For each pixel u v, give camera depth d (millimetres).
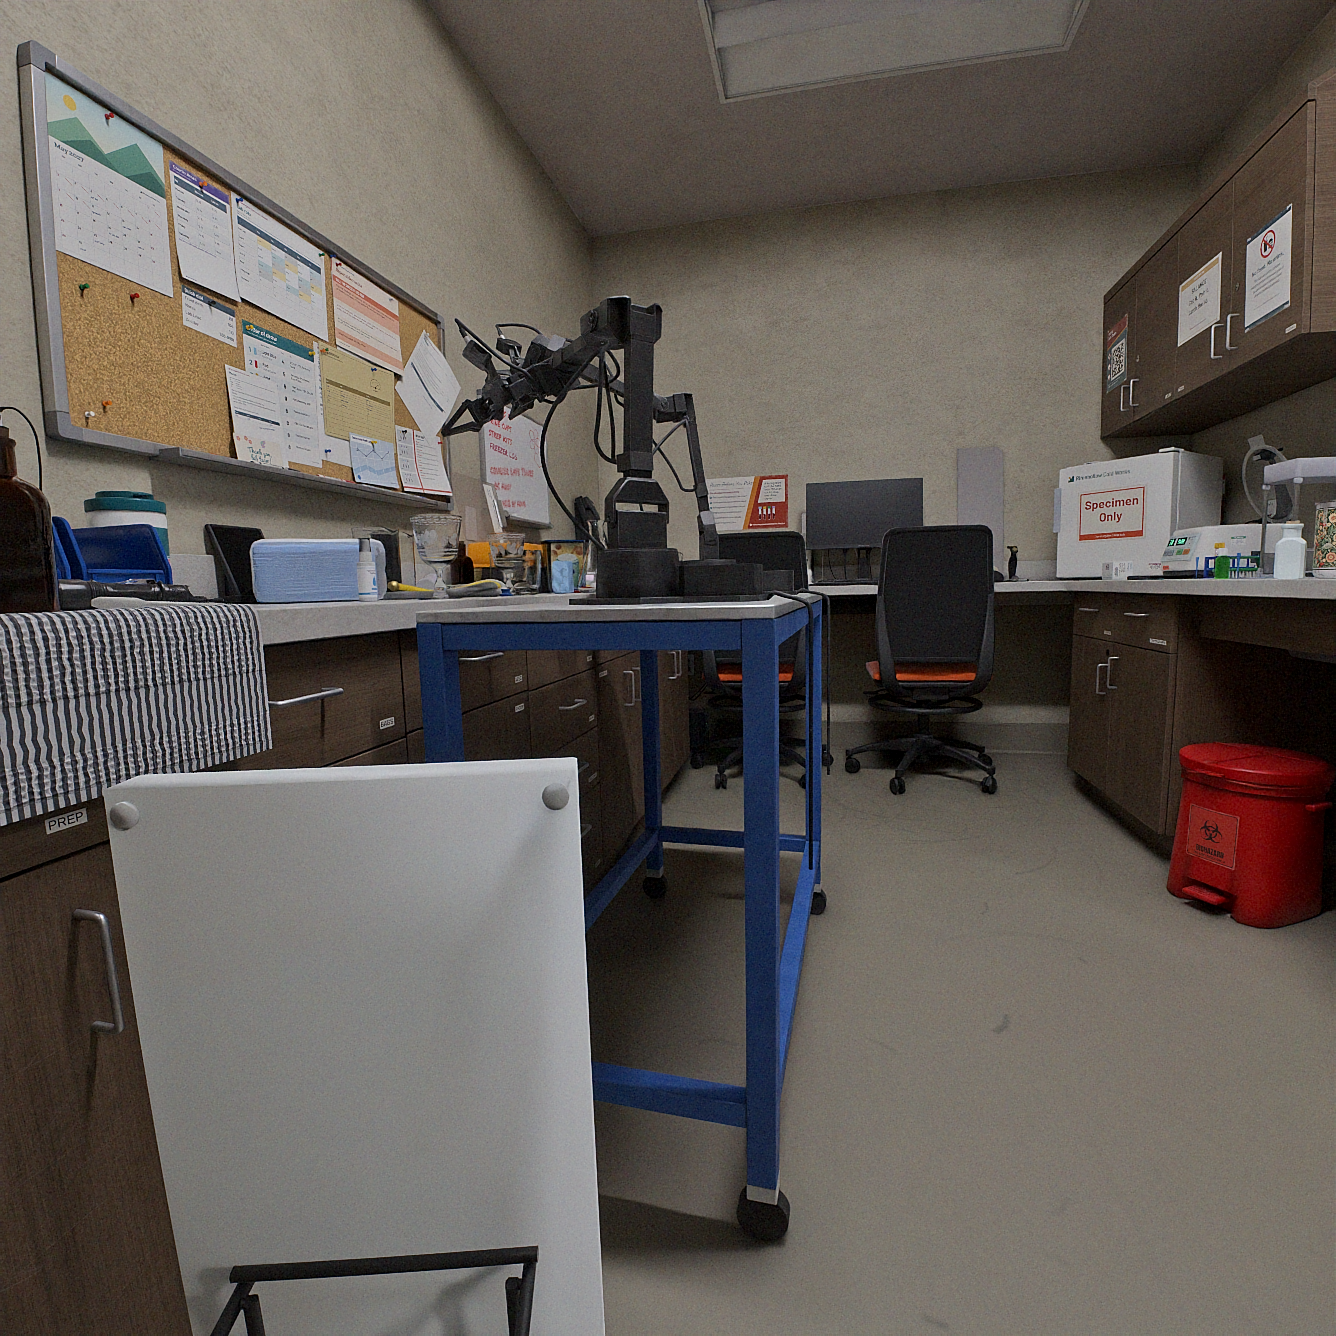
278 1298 232
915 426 3361
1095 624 2513
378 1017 223
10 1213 493
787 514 3549
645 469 1039
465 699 1180
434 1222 233
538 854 221
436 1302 237
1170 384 2507
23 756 486
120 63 1145
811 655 1011
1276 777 1599
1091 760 2548
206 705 639
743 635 796
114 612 562
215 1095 221
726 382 3537
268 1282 231
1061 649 3335
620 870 1628
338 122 1699
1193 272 2321
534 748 1463
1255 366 2076
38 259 1018
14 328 1004
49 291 1027
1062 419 3212
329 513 1699
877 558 3477
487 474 2476
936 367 3307
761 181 3132
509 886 222
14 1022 502
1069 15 2204
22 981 509
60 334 1046
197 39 1292
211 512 1362
